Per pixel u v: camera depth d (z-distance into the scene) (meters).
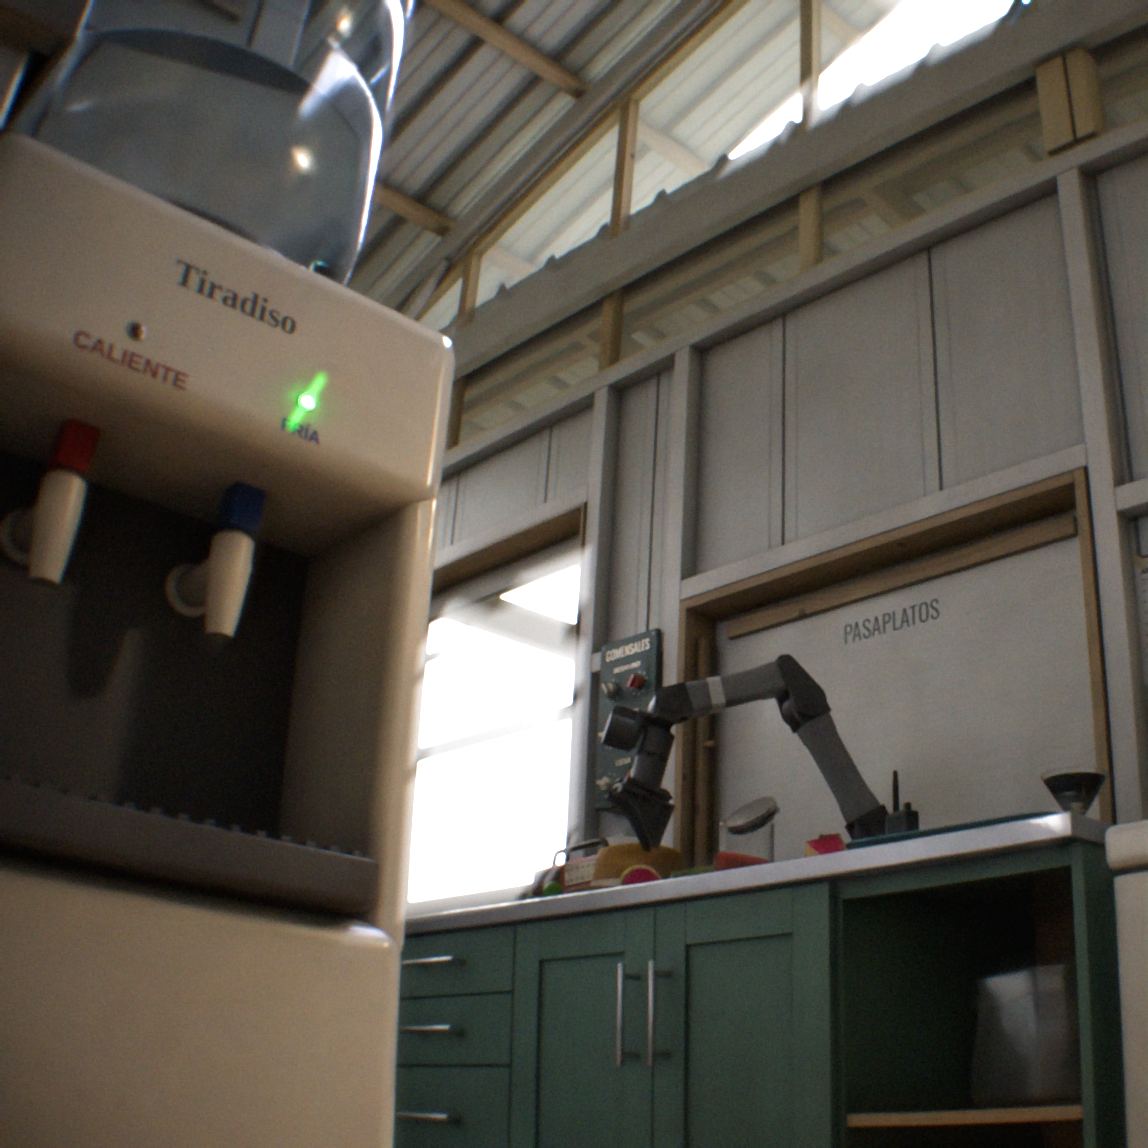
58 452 0.646
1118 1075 1.760
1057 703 2.691
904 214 3.843
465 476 4.207
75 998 0.544
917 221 3.165
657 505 3.563
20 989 0.525
